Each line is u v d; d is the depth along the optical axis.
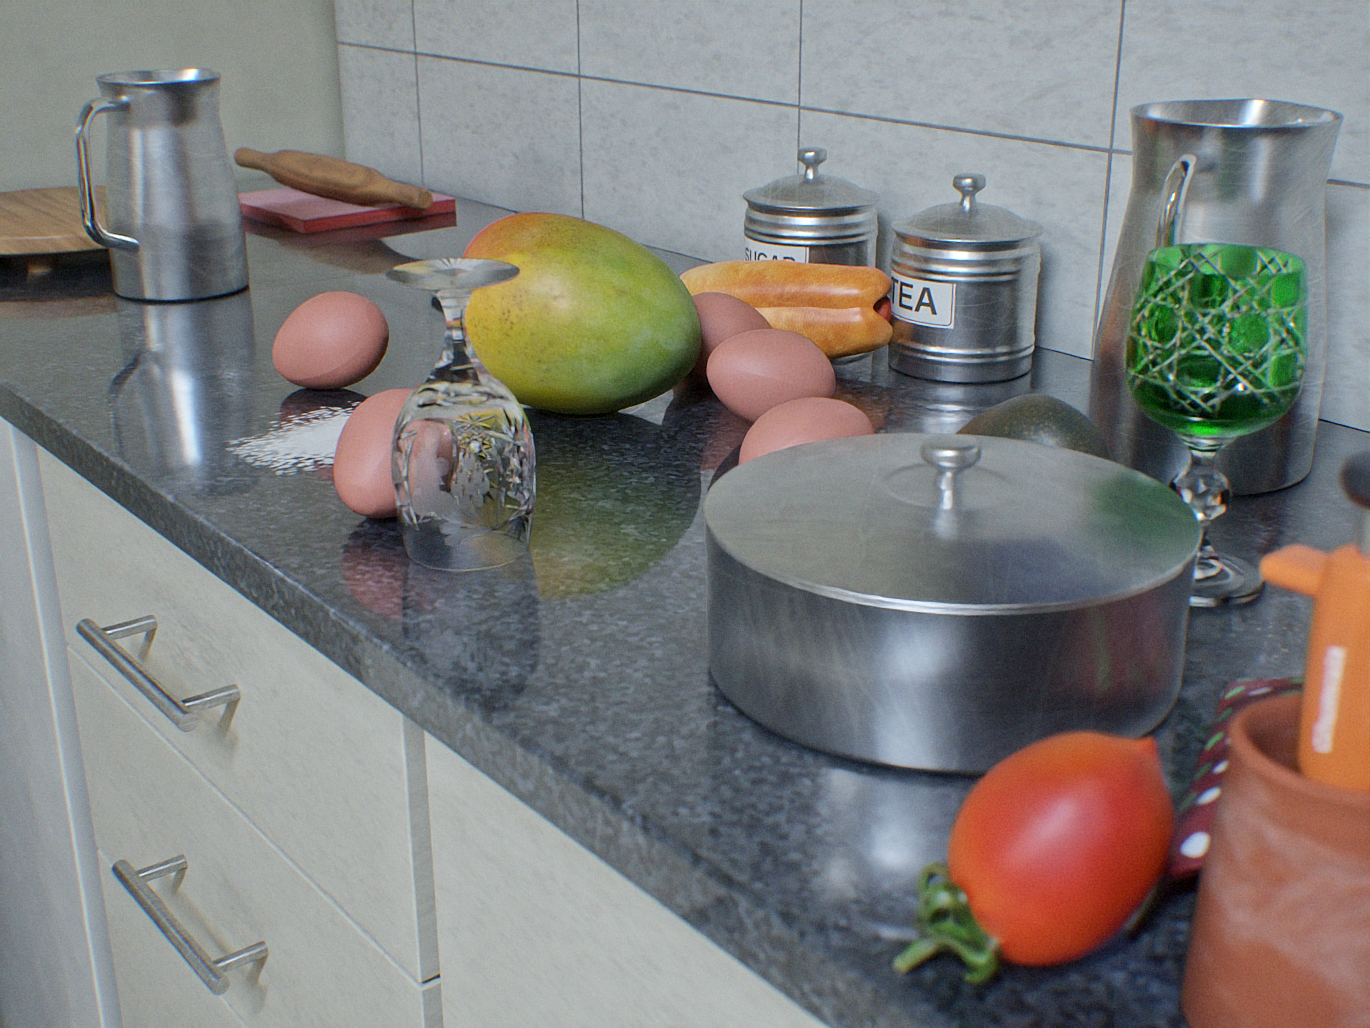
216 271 1.285
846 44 1.228
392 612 0.725
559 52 1.520
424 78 1.721
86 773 1.287
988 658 0.570
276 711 0.931
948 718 0.580
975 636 0.567
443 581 0.758
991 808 0.463
